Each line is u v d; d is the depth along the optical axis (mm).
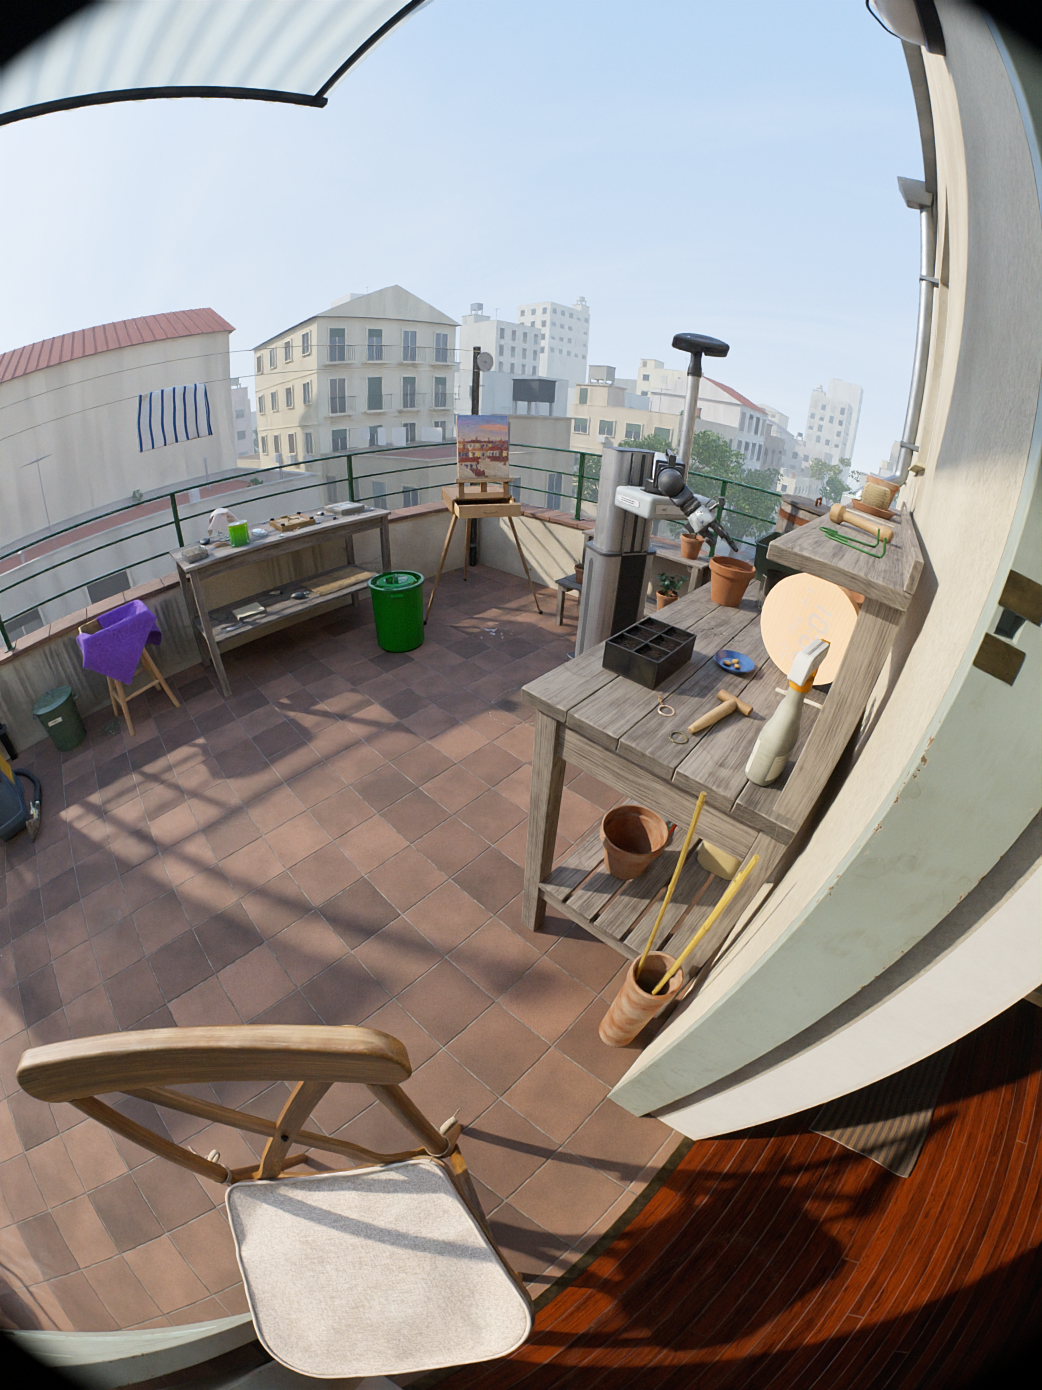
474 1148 781
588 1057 1001
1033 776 179
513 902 1408
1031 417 131
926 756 231
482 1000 1130
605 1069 972
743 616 1201
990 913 236
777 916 495
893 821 261
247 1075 306
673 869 1208
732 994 443
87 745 1779
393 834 1600
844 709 500
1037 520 138
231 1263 371
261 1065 306
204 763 1793
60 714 1628
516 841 1614
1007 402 178
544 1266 519
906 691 372
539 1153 779
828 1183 605
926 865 250
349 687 2341
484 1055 996
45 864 1179
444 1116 846
